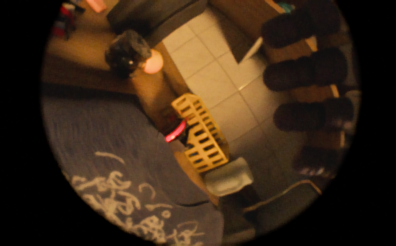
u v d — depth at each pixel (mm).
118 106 98
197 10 298
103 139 58
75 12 74
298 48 175
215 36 430
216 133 379
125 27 239
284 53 241
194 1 246
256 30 302
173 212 55
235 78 390
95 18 157
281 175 277
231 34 413
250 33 351
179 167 125
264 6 186
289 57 229
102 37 177
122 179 50
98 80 133
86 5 112
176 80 435
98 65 144
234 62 398
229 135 370
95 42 149
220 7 395
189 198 89
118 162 59
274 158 307
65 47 64
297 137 291
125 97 124
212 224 58
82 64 104
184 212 63
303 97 241
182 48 461
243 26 359
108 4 241
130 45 161
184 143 176
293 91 289
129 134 87
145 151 95
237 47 401
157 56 284
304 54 165
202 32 448
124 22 233
